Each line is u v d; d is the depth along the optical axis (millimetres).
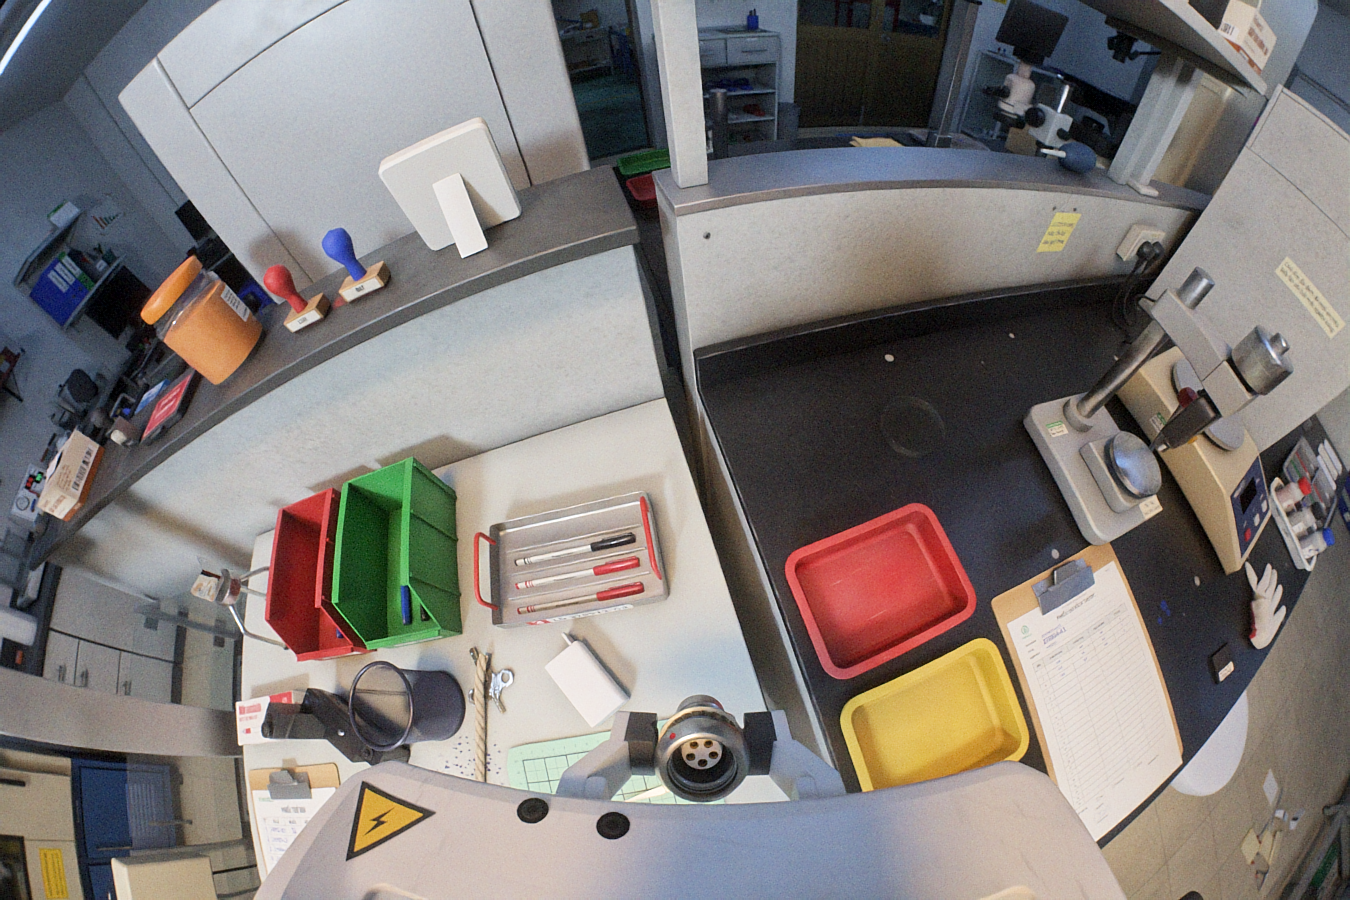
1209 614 309
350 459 480
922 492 452
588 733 382
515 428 543
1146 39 204
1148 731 269
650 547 406
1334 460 329
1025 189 372
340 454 465
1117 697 299
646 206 789
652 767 121
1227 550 314
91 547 346
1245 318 351
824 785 96
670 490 506
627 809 85
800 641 392
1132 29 212
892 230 413
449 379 433
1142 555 371
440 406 463
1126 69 1532
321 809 63
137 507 352
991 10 1760
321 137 280
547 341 436
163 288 208
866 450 485
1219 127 318
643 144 2862
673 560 465
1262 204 235
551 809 82
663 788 346
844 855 67
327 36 196
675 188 356
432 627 441
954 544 419
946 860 60
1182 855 497
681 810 85
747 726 128
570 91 350
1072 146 366
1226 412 208
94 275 900
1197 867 442
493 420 515
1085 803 254
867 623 389
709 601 439
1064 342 547
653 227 756
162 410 294
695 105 284
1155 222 436
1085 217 421
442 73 284
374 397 412
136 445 299
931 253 454
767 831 77
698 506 493
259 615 460
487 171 287
